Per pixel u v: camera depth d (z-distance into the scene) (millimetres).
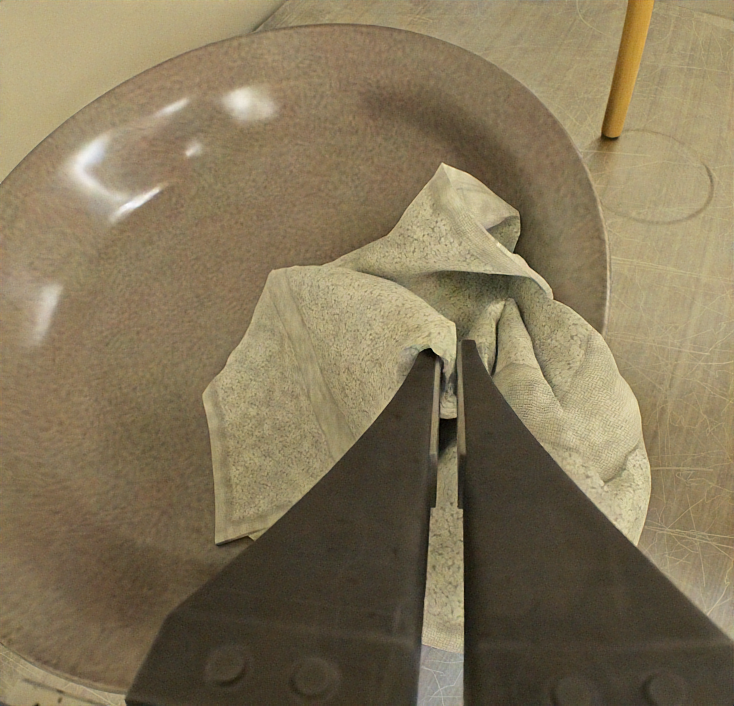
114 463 206
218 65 246
